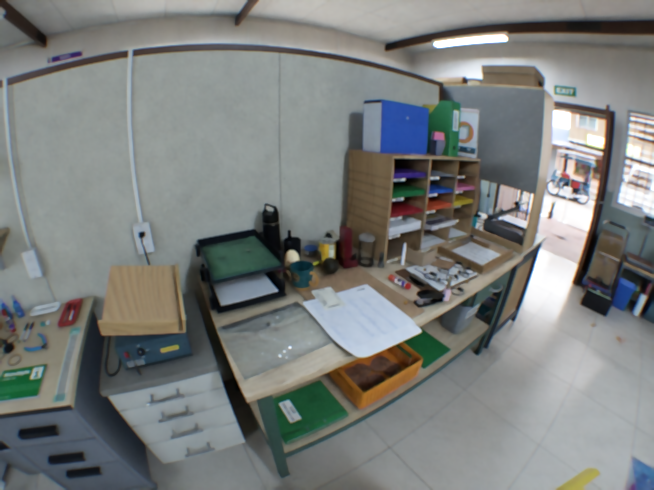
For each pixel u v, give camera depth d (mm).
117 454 581
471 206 1540
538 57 2412
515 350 1578
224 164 1067
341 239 1196
